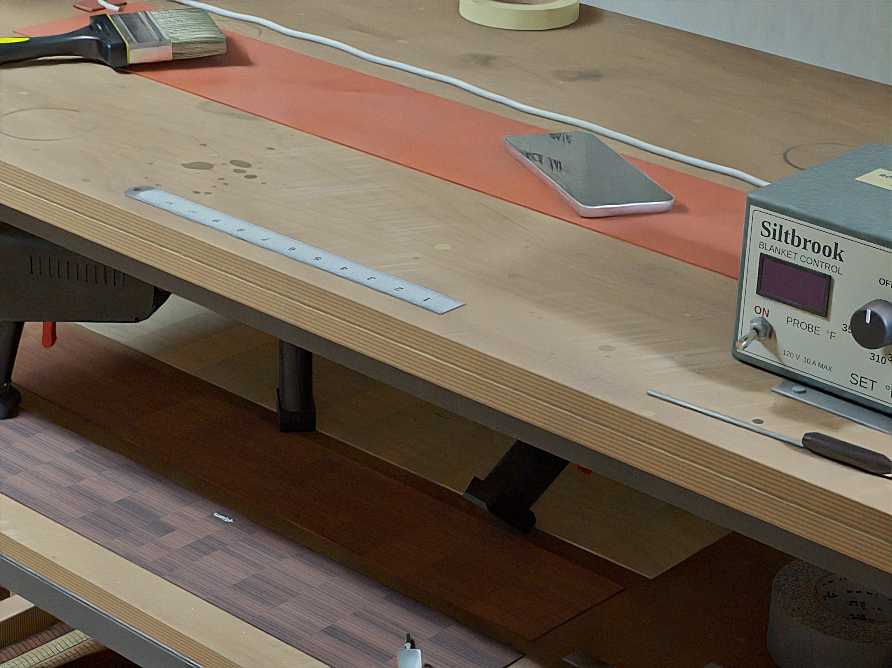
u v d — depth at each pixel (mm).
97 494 2018
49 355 2284
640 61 2053
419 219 1667
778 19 2090
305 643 1802
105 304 2055
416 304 1519
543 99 1940
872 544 1285
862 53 2039
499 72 2007
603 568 1933
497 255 1608
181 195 1695
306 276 1559
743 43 2124
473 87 1946
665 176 1768
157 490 2029
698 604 1884
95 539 1943
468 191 1726
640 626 1848
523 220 1673
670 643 1826
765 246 1409
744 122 1903
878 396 1383
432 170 1761
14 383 2224
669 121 1898
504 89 1962
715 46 2106
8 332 2114
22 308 2080
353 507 2013
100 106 1880
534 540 1974
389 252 1606
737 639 1835
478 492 1945
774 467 1320
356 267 1574
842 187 1422
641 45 2100
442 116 1883
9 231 2060
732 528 1390
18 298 2077
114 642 1881
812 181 1431
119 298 2048
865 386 1388
